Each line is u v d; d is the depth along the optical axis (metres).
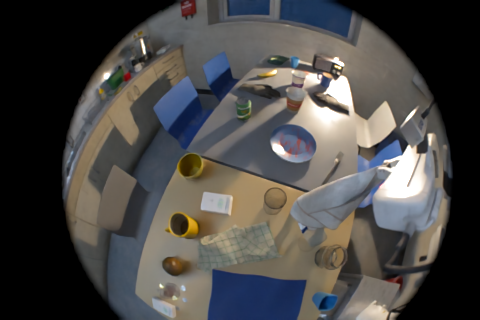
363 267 1.052
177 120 0.958
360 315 0.316
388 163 0.175
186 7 0.517
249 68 1.379
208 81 1.041
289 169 0.627
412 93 0.630
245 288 0.445
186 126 1.059
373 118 1.052
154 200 0.865
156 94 1.287
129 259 1.030
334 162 0.633
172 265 0.402
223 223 0.542
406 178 0.103
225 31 0.947
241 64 1.349
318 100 0.807
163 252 0.484
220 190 0.590
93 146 0.683
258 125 0.716
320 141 0.687
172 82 1.428
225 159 0.643
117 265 0.959
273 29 0.850
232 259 0.477
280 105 0.778
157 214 0.544
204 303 0.412
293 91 0.693
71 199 0.437
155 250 0.483
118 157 1.086
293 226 0.540
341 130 0.724
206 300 0.418
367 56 0.692
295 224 0.542
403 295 0.527
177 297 0.409
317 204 0.360
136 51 0.729
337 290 0.795
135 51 0.719
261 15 0.810
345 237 0.516
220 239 0.496
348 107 0.788
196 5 0.536
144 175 1.416
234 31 0.941
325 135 0.703
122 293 0.795
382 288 0.367
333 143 0.686
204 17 0.739
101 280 0.656
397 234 1.143
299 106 0.700
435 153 0.080
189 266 0.472
